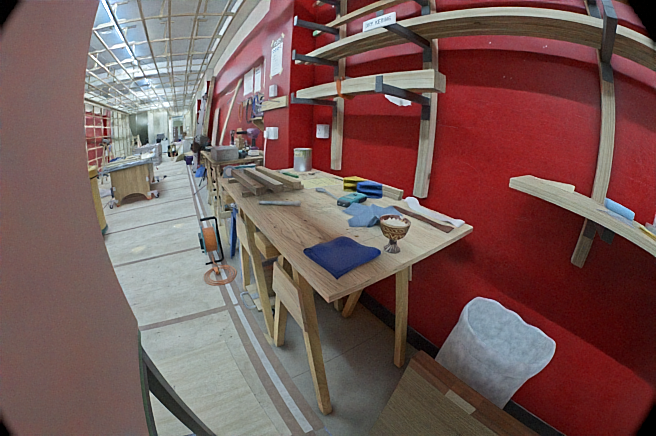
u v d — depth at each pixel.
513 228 0.630
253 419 0.720
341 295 0.419
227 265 1.776
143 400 0.200
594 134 0.311
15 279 0.050
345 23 0.951
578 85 0.304
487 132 0.643
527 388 0.545
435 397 0.385
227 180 1.180
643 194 0.182
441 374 0.388
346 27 1.048
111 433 0.085
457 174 0.789
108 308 0.211
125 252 1.798
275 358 1.045
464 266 0.825
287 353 1.083
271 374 0.954
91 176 1.635
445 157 0.816
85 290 0.161
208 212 2.853
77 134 0.168
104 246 0.251
